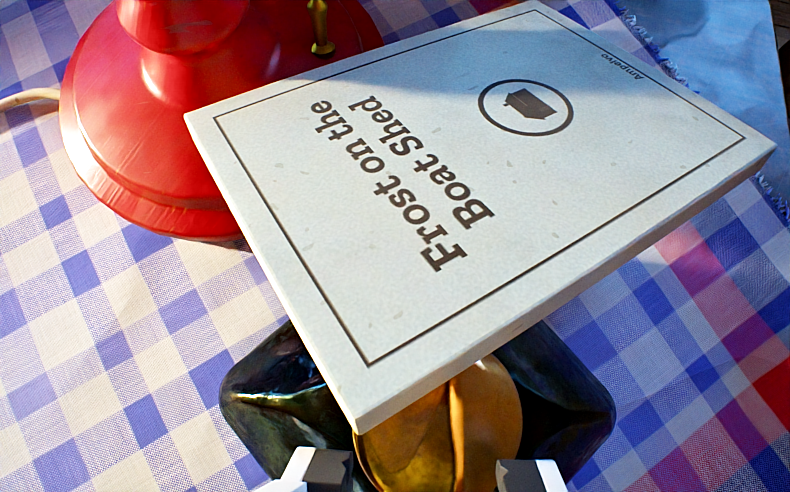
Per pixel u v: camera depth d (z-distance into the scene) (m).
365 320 0.125
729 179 0.159
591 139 0.171
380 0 0.258
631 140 0.171
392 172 0.160
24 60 0.236
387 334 0.122
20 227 0.212
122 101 0.202
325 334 0.122
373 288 0.131
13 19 0.243
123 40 0.210
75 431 0.189
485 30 0.221
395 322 0.124
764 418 0.205
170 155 0.198
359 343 0.120
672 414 0.205
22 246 0.209
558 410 0.156
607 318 0.216
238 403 0.164
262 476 0.190
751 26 0.272
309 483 0.108
